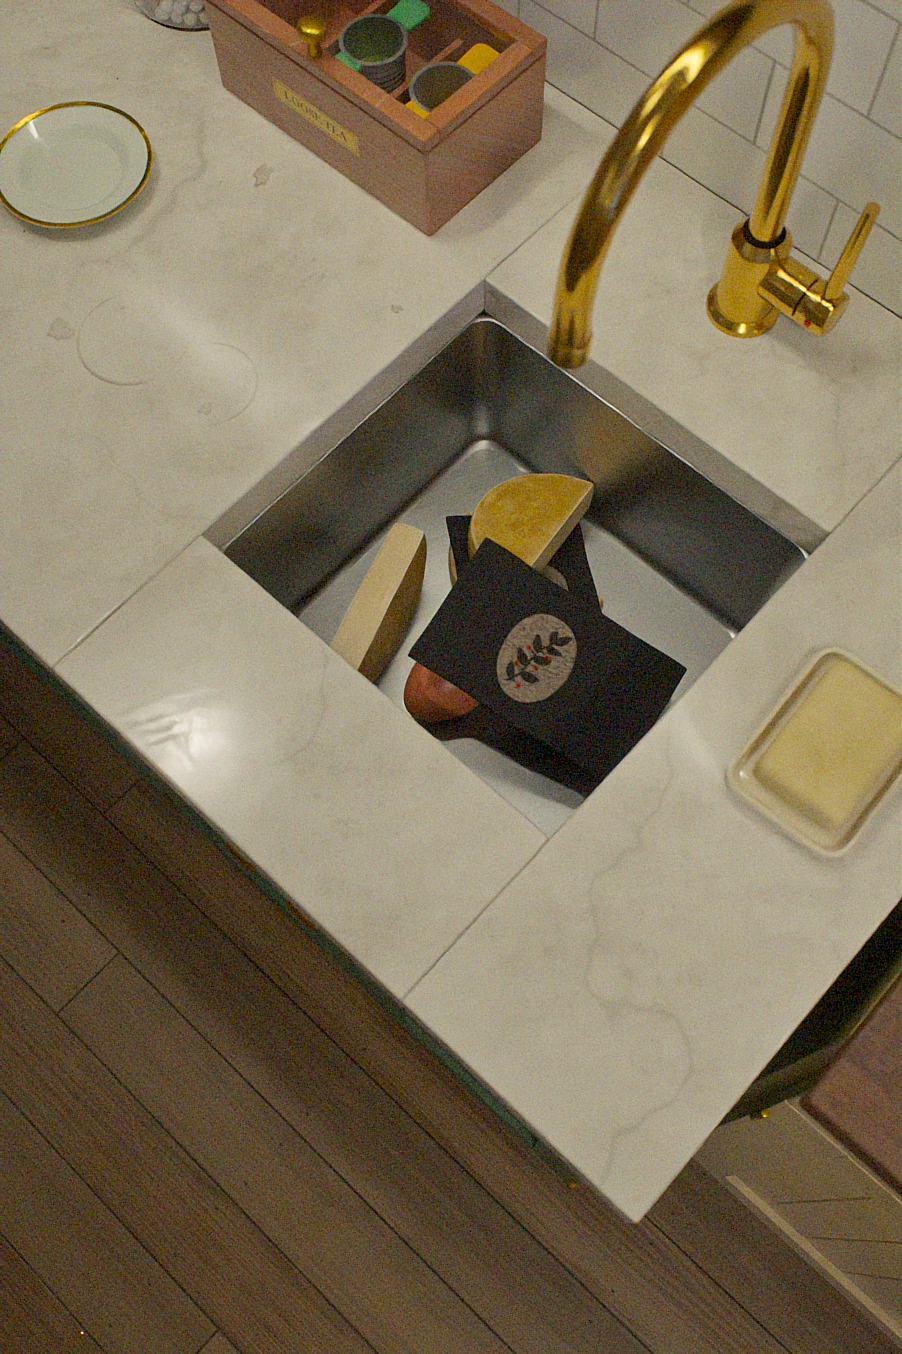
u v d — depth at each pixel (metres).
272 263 1.007
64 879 1.764
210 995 1.703
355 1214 1.602
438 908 0.821
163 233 1.020
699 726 0.862
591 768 0.995
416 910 0.821
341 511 1.060
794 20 0.691
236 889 1.754
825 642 0.882
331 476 1.015
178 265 1.008
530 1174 1.615
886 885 0.821
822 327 0.911
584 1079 0.781
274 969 1.714
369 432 1.018
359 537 1.110
